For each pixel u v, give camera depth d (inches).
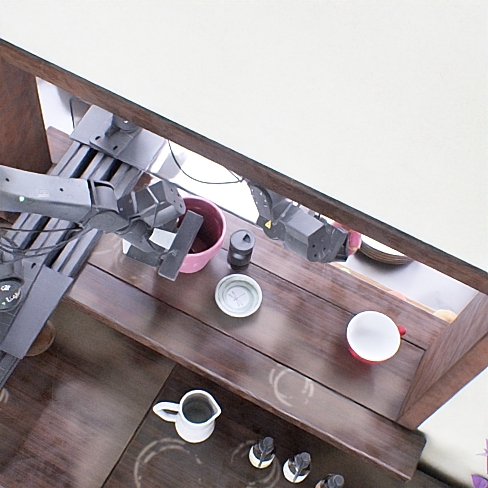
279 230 54.25
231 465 61.97
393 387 60.33
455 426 55.49
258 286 62.42
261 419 64.05
